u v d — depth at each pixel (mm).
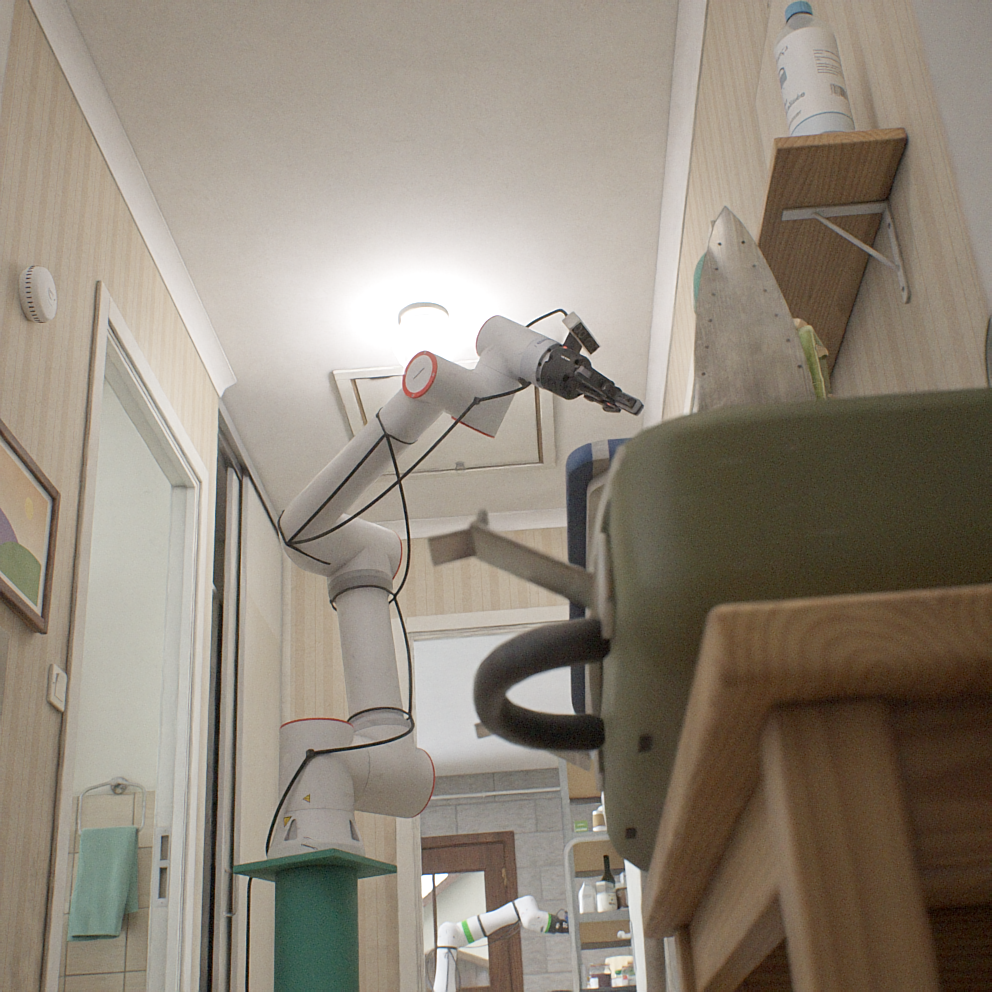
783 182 1592
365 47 3025
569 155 3397
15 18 2700
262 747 4653
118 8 2880
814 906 436
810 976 429
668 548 528
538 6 2949
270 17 2929
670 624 525
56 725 2631
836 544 515
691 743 542
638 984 5336
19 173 2656
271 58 3037
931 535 515
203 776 3706
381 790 2160
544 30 3013
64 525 2759
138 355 3345
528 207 3573
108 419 4145
